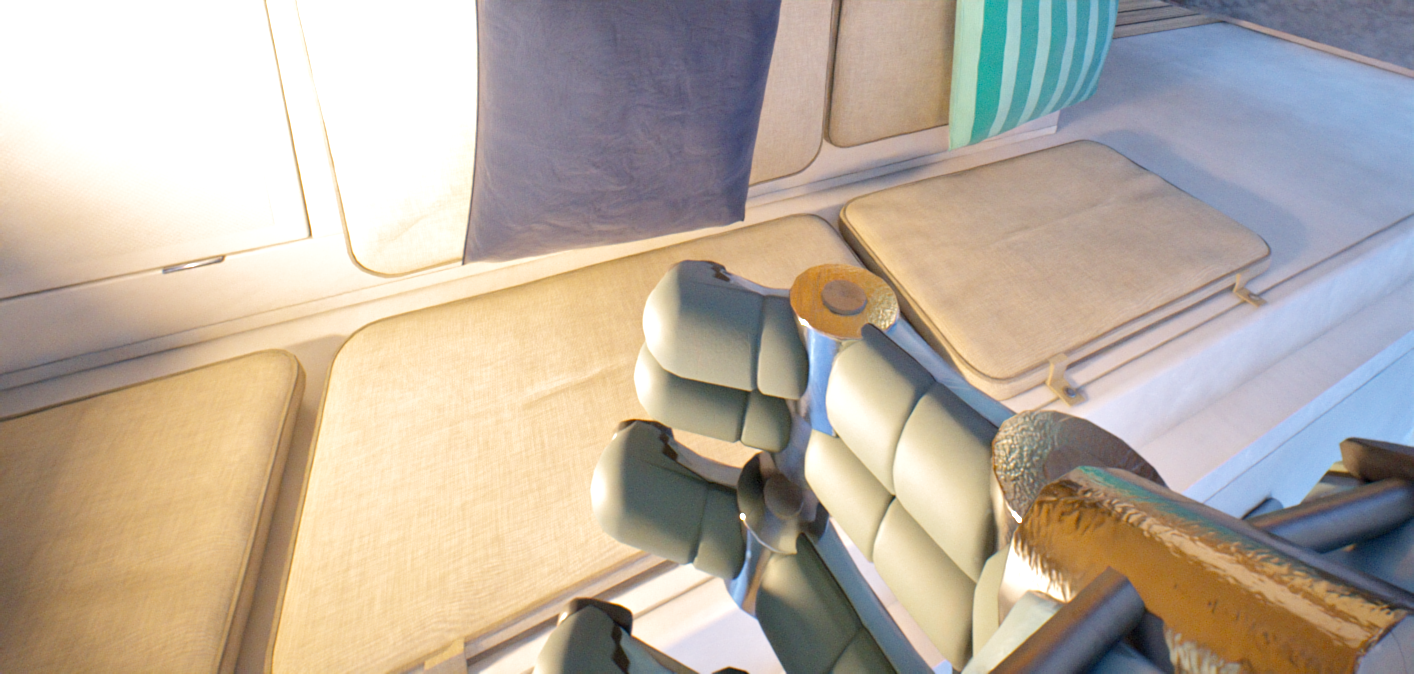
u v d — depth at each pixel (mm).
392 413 615
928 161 1229
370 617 467
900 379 71
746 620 543
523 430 607
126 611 457
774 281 808
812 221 934
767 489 93
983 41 972
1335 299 1027
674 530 90
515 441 596
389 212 672
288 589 486
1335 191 1232
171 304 715
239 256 731
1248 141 1416
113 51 620
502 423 613
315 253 767
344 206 662
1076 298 832
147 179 666
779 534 88
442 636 467
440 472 567
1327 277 985
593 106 604
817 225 926
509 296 759
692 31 645
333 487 550
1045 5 970
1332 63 1971
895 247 900
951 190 1038
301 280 770
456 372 658
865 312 81
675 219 711
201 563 493
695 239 894
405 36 620
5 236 628
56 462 543
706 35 655
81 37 606
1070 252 914
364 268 695
